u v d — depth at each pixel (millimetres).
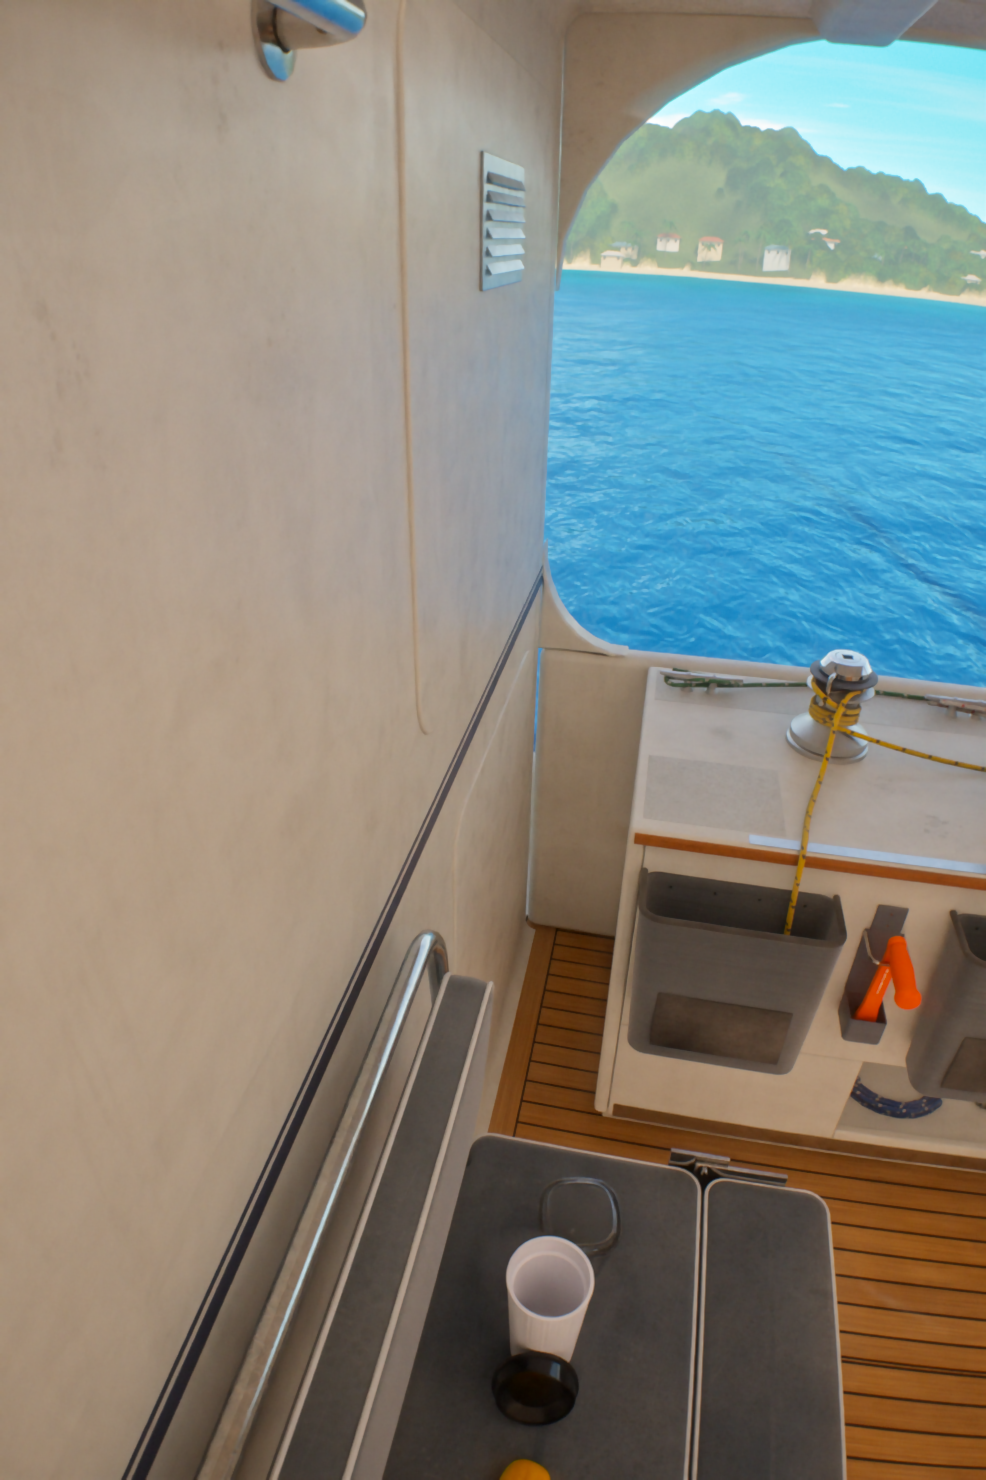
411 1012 1106
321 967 740
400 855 956
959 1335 1446
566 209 1478
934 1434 1300
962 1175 1732
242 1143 611
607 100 1373
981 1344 1428
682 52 1311
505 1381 850
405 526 826
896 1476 1247
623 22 1304
